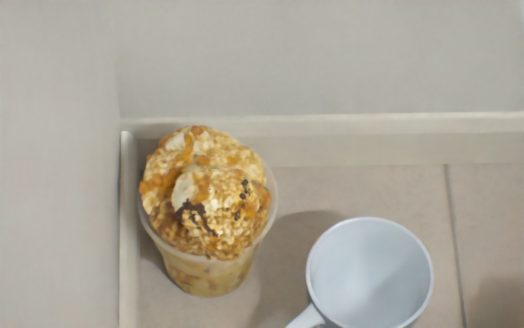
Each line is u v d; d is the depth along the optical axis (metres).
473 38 0.855
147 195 0.837
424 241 0.953
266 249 0.946
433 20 0.834
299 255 0.944
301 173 0.978
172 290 0.927
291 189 0.971
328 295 0.911
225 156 0.845
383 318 0.911
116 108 0.889
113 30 0.829
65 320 0.533
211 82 0.891
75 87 0.600
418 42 0.857
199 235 0.804
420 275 0.874
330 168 0.981
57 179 0.518
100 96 0.749
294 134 0.938
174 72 0.877
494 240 0.955
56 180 0.514
